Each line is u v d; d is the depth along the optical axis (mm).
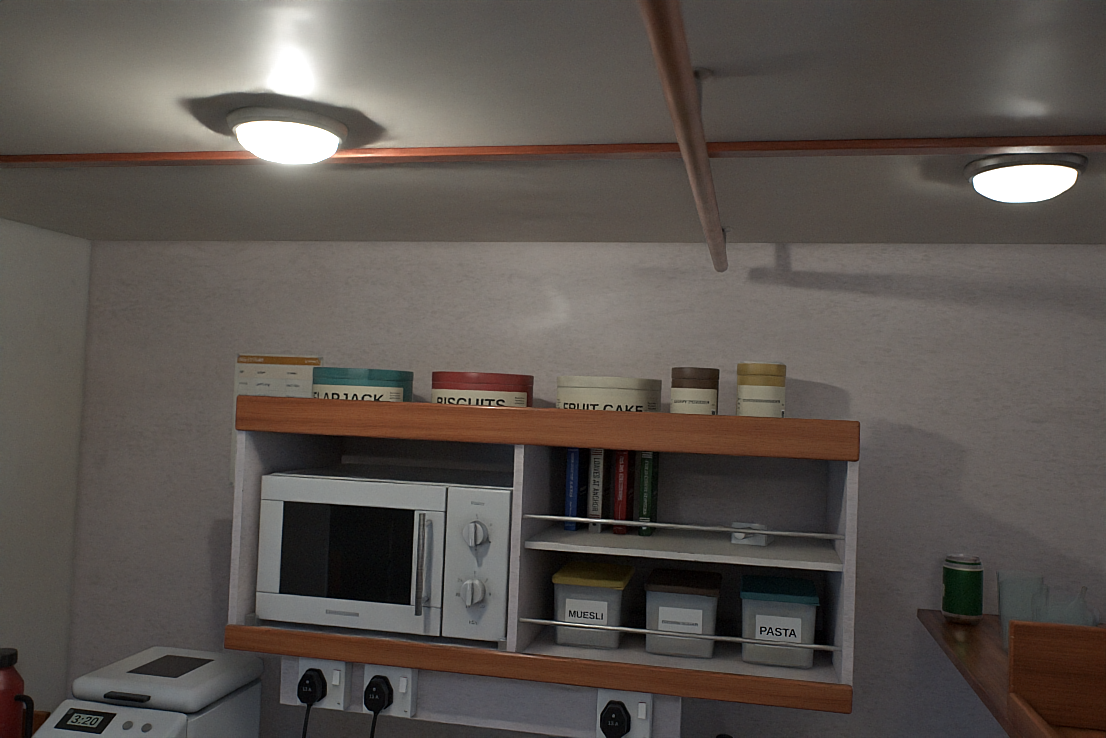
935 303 1788
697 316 1880
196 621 2083
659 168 1296
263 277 2083
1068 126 1038
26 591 2016
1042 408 1741
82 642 2141
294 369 2056
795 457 1431
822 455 1421
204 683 1620
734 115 1045
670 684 1455
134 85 1023
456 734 1949
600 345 1919
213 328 2103
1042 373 1744
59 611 2114
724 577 1849
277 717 2034
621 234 1825
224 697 1683
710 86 953
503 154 1209
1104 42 802
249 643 1605
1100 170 1216
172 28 854
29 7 818
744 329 1860
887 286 1807
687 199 1487
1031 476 1740
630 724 1484
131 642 2115
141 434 2130
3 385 1936
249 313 2086
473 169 1344
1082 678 1108
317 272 2056
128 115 1139
